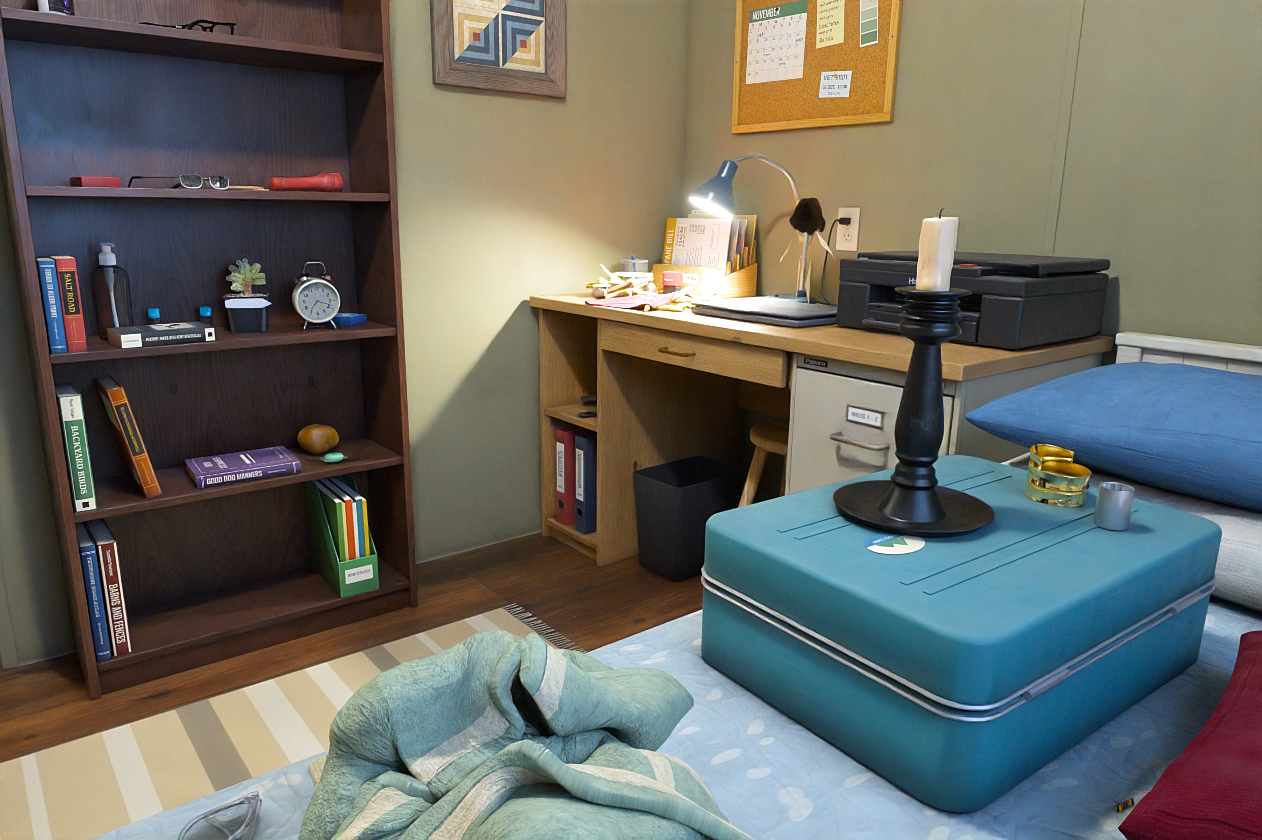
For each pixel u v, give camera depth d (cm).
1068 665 70.7
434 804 50.2
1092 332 176.3
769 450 209.3
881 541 81.8
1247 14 155.7
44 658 188.8
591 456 247.0
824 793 69.6
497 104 231.5
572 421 245.0
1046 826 66.1
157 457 194.4
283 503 214.8
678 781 54.4
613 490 241.1
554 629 206.8
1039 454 97.2
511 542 260.4
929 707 66.2
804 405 175.2
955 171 204.6
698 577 237.5
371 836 49.6
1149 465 107.6
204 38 163.7
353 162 206.1
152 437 192.9
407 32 212.4
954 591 71.3
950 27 200.5
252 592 207.0
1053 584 72.9
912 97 210.6
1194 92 164.0
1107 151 177.7
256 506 210.7
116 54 174.6
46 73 168.0
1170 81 166.9
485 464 251.5
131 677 178.7
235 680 182.2
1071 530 85.6
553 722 56.4
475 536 254.2
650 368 240.9
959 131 202.4
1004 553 79.5
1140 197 174.0
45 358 157.3
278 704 172.7
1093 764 73.7
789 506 91.4
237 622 191.9
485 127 230.6
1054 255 189.2
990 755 66.3
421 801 51.9
